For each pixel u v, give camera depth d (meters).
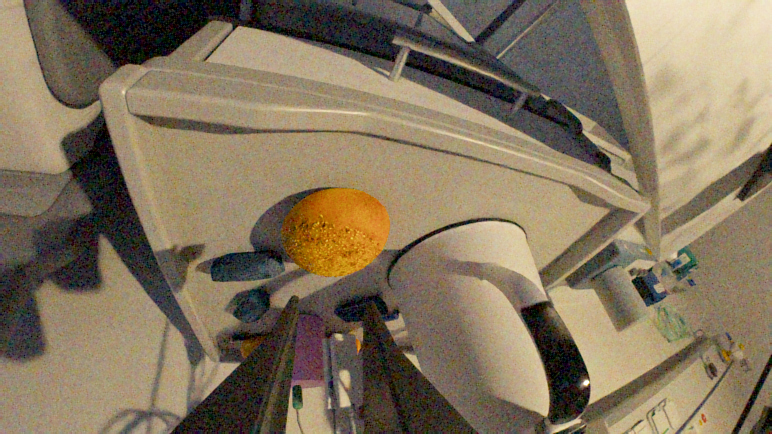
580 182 0.207
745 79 0.127
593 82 1.201
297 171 0.167
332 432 0.433
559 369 0.119
